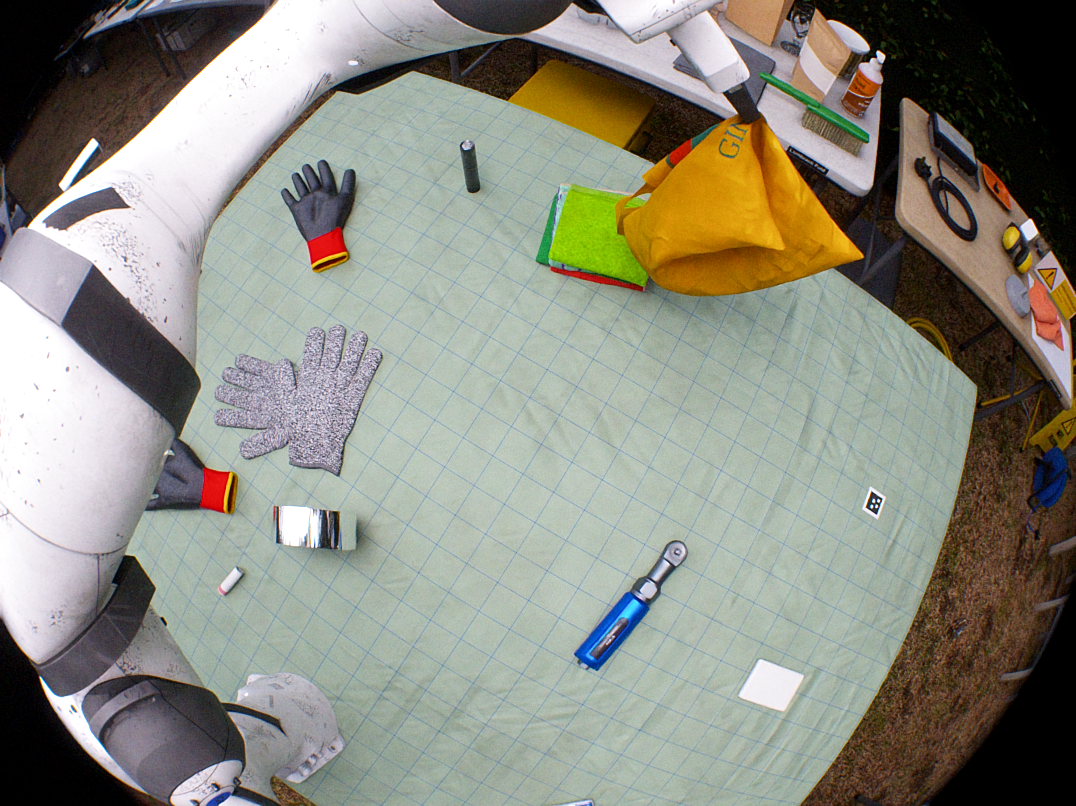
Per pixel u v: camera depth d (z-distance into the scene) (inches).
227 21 89.19
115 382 4.15
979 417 49.48
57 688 3.14
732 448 29.62
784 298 32.57
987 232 34.02
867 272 45.26
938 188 34.88
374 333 31.78
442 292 32.57
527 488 29.03
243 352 31.47
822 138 35.73
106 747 3.69
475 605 27.08
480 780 23.65
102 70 94.13
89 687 4.25
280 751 17.94
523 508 28.70
